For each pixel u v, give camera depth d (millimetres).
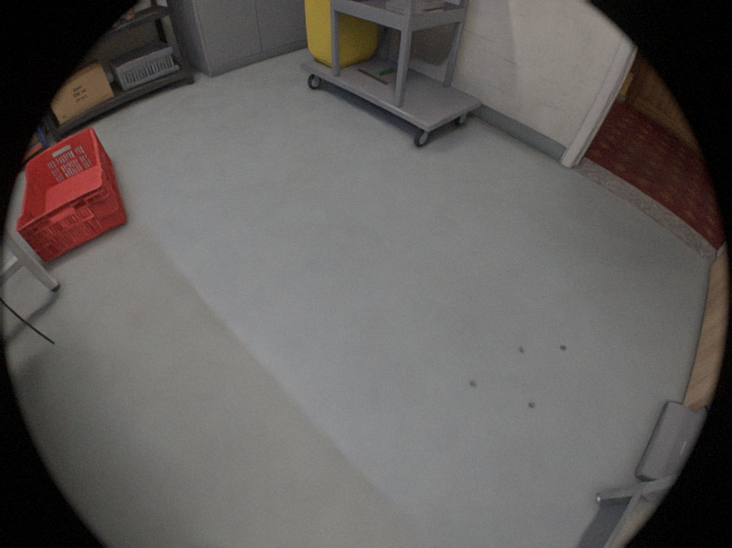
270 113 1797
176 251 1200
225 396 906
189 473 785
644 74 1971
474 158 1608
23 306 1030
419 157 1590
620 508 750
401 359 991
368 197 1405
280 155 1561
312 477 800
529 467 823
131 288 1098
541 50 1375
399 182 1471
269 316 1058
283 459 821
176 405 883
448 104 1605
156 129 1701
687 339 1056
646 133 1975
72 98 1576
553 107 1503
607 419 896
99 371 921
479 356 1005
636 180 1611
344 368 968
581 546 703
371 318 1068
